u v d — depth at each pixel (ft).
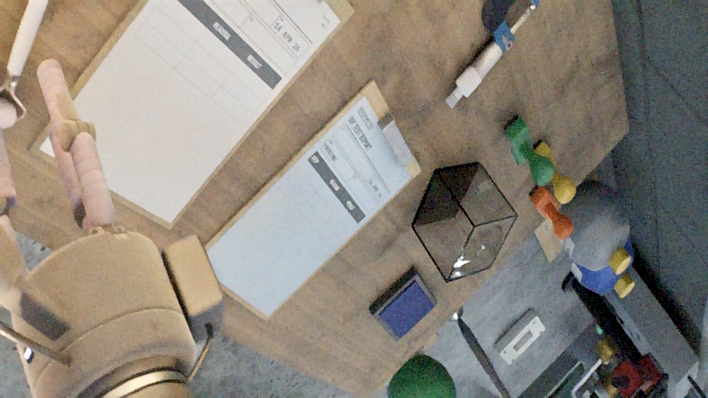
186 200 1.929
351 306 2.852
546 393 7.146
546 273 4.588
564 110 2.856
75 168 1.082
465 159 2.649
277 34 1.750
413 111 2.284
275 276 2.398
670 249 4.044
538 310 4.958
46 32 1.390
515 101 2.597
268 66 1.799
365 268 2.727
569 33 2.521
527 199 3.169
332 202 2.321
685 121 2.594
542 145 2.861
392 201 2.543
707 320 4.071
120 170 1.726
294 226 2.285
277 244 2.293
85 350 0.927
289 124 1.995
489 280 4.104
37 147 1.537
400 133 2.229
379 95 2.122
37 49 1.400
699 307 4.180
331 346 2.970
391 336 3.243
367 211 2.470
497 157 2.777
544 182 2.609
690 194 3.067
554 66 2.602
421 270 3.003
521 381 5.860
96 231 1.032
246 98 1.825
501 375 5.415
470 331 3.694
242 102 1.825
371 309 2.929
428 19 2.048
